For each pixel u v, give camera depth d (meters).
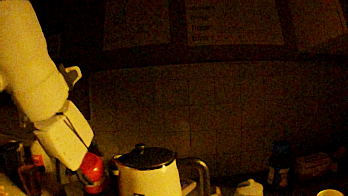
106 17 0.666
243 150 0.590
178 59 0.631
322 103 0.548
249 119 0.589
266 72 0.583
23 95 0.153
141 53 0.647
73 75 0.250
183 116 0.617
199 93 0.612
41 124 0.199
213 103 0.606
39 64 0.166
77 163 0.242
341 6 0.276
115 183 0.502
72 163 0.229
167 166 0.293
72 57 0.686
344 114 0.527
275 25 0.586
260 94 0.586
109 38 0.662
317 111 0.551
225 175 0.593
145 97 0.634
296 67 0.567
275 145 0.445
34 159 0.518
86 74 0.675
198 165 0.323
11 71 0.135
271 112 0.579
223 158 0.598
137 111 0.637
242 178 0.551
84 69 0.676
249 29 0.599
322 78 0.549
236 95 0.596
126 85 0.643
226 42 0.610
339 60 0.542
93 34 0.674
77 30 0.686
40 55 0.167
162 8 0.638
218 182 0.550
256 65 0.588
